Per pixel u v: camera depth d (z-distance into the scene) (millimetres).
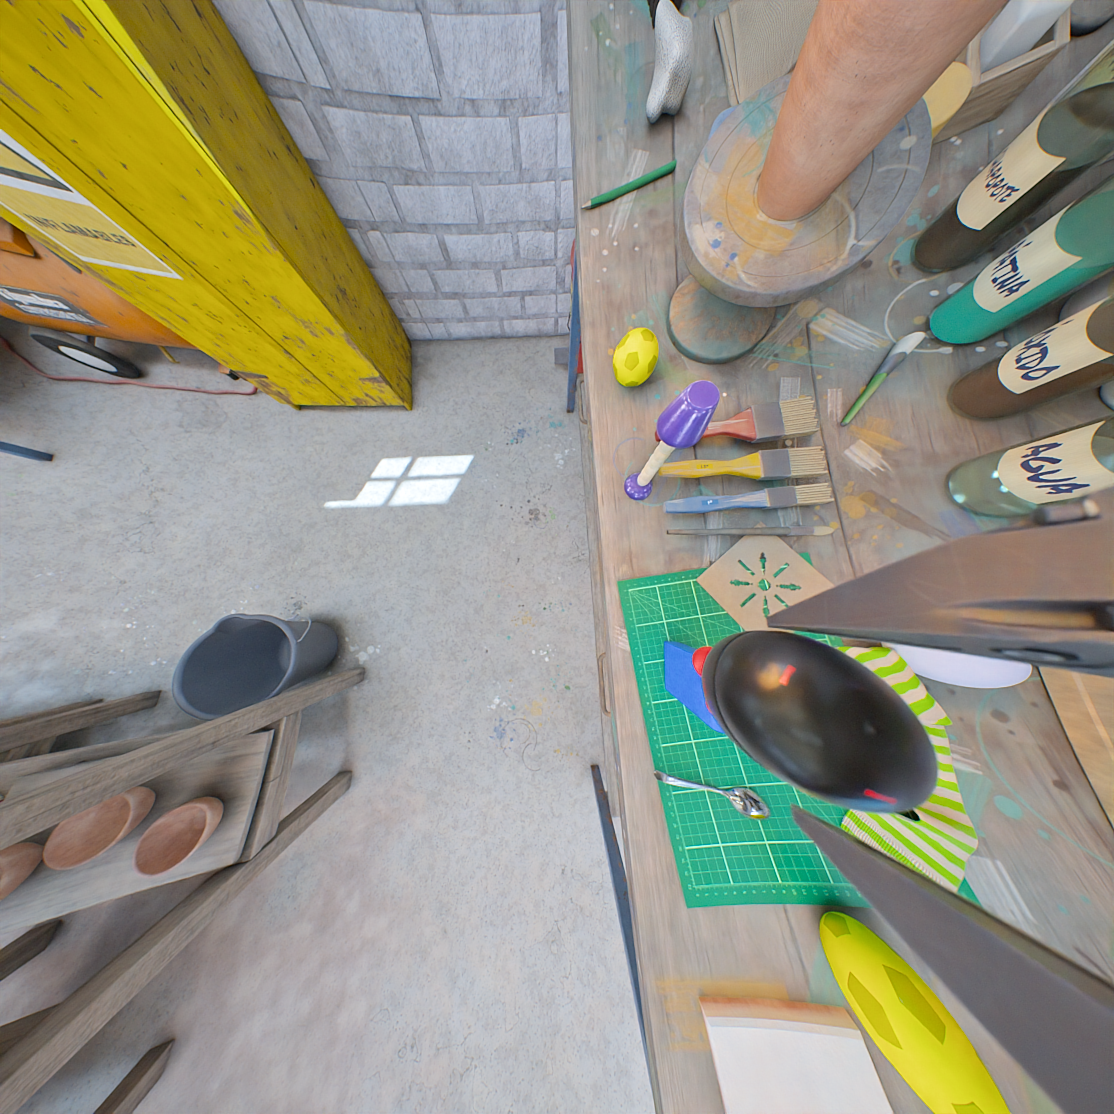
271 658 1138
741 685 104
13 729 966
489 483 1295
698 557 356
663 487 372
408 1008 1004
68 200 791
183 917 722
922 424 379
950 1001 293
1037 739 322
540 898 1030
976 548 86
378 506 1284
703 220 307
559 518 1260
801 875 299
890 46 231
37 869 800
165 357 1407
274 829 863
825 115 253
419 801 1082
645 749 320
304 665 1002
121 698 1125
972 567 85
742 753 315
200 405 1371
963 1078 237
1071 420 374
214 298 922
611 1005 994
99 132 697
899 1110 285
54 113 691
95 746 872
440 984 1009
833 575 349
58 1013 640
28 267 1092
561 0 780
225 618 967
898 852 301
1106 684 315
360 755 1113
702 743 317
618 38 479
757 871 300
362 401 1275
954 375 387
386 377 1177
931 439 375
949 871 299
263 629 1079
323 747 1121
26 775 835
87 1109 1015
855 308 407
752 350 403
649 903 299
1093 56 439
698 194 312
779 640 108
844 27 235
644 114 463
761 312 387
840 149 263
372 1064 993
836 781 89
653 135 458
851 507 363
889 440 376
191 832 788
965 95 393
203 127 712
